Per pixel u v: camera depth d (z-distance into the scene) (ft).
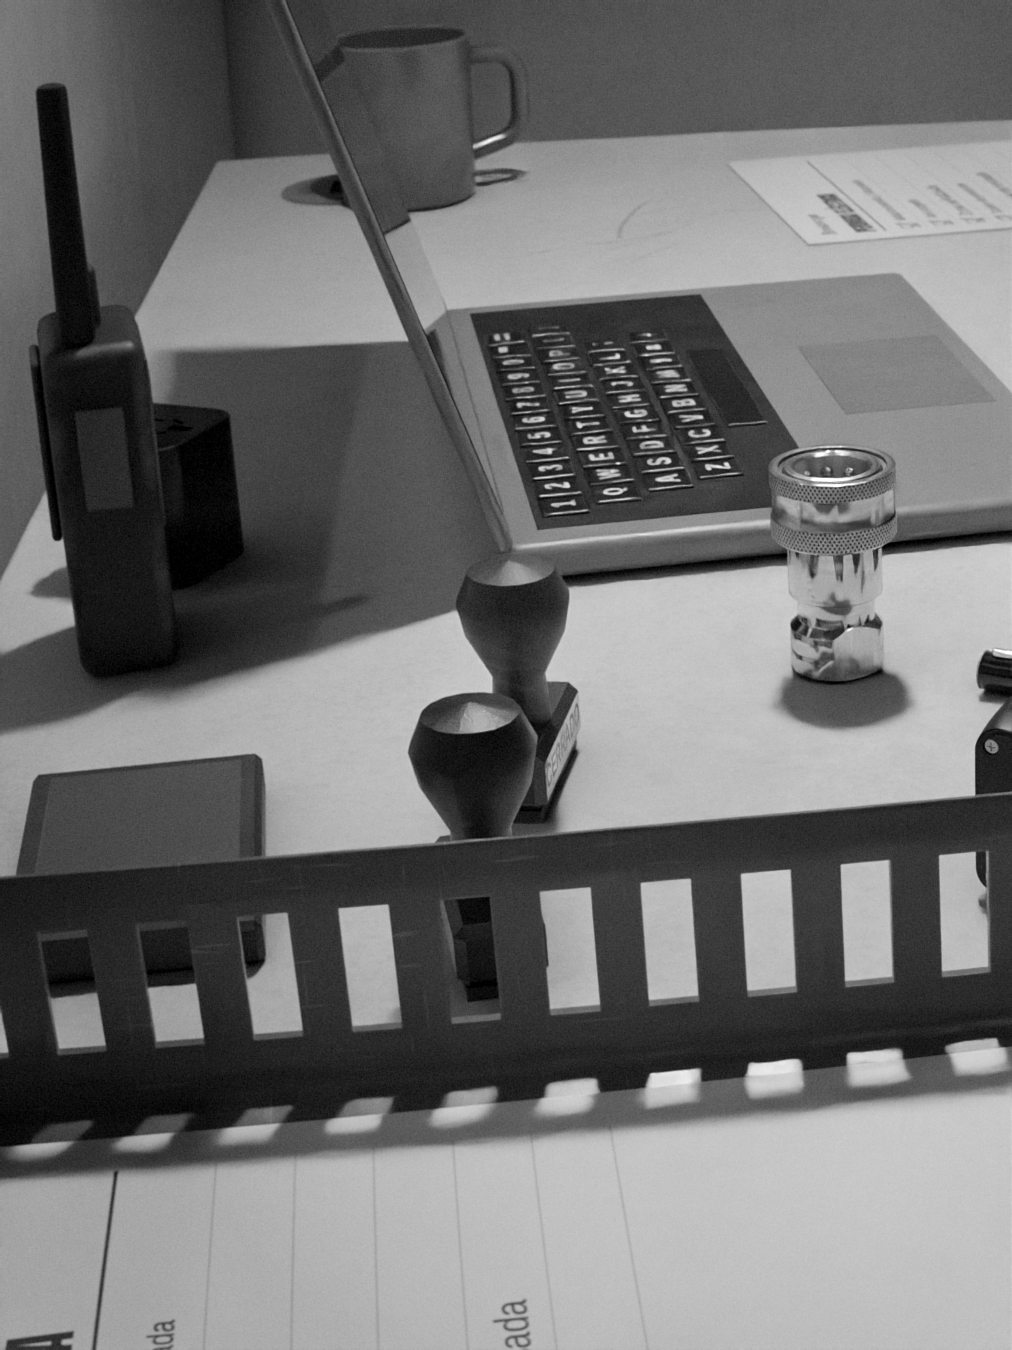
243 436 3.597
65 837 2.362
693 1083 2.033
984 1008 2.124
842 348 3.775
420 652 2.882
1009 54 7.153
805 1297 1.775
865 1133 1.968
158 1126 1.970
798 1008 2.091
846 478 2.714
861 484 2.702
